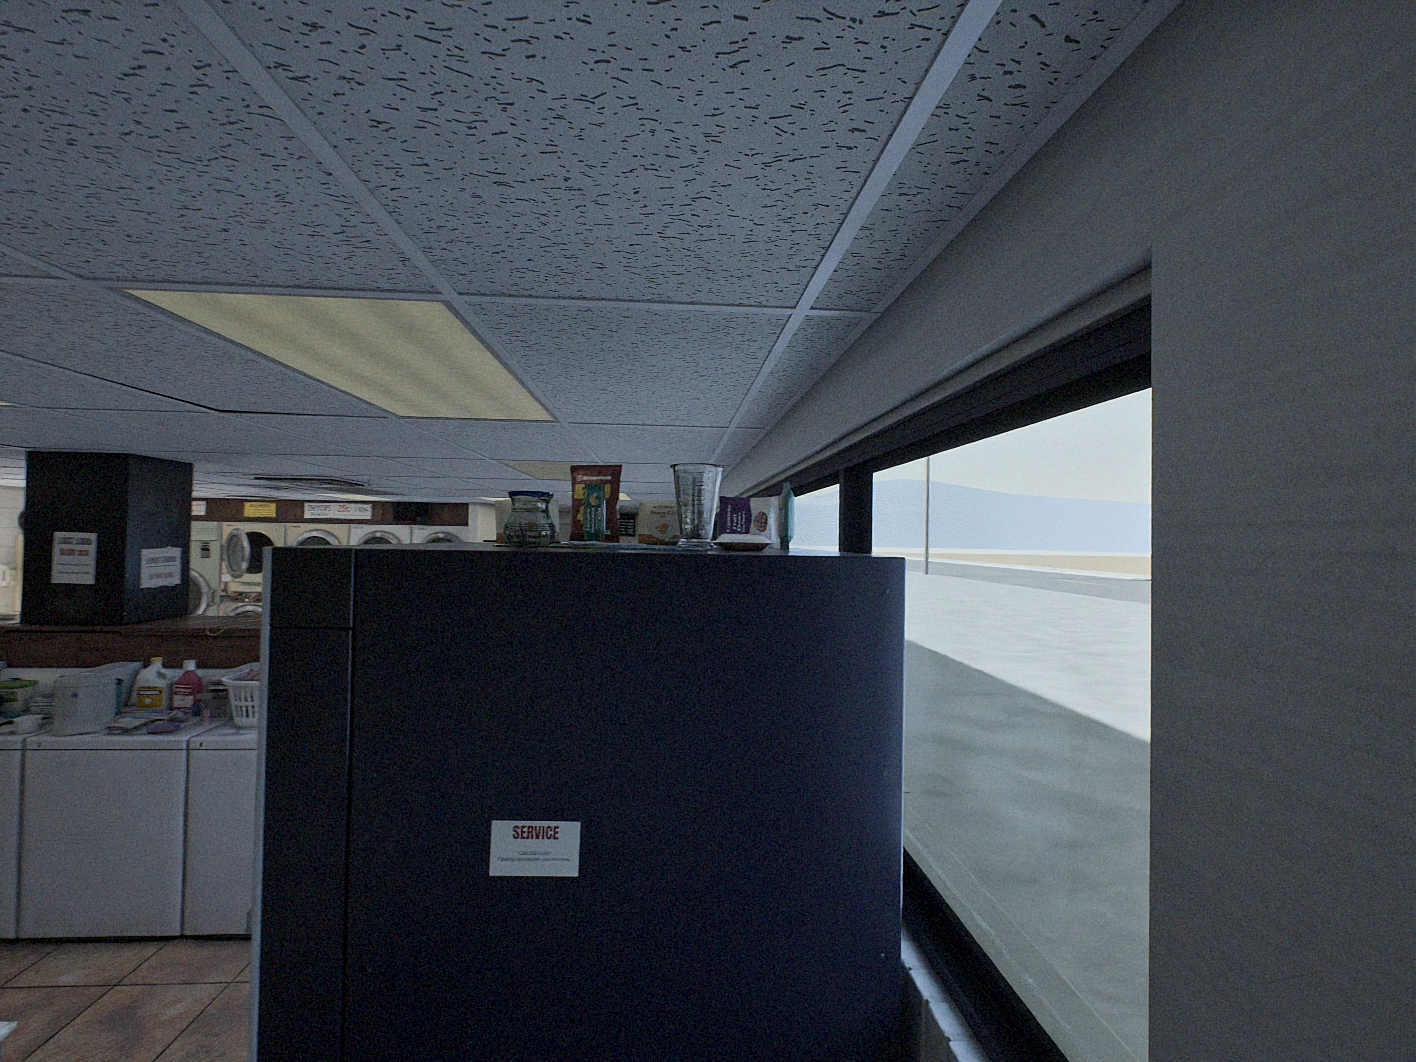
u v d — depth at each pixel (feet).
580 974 2.840
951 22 1.634
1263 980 1.284
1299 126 1.244
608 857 2.858
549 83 1.869
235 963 8.759
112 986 8.272
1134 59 1.696
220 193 2.512
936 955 3.104
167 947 9.063
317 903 2.772
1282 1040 1.242
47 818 9.055
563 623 2.865
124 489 11.379
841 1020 2.913
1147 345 1.808
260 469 14.093
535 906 2.833
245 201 2.573
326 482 15.803
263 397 6.421
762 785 2.910
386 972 2.785
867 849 2.937
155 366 5.242
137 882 9.119
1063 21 1.619
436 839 2.810
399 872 2.797
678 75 1.828
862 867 2.933
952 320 2.768
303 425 8.059
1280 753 1.259
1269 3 1.311
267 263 3.178
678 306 3.640
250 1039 2.740
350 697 2.810
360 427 8.131
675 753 2.887
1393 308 1.076
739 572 2.922
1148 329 1.803
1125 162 1.724
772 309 3.661
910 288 3.262
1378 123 1.104
